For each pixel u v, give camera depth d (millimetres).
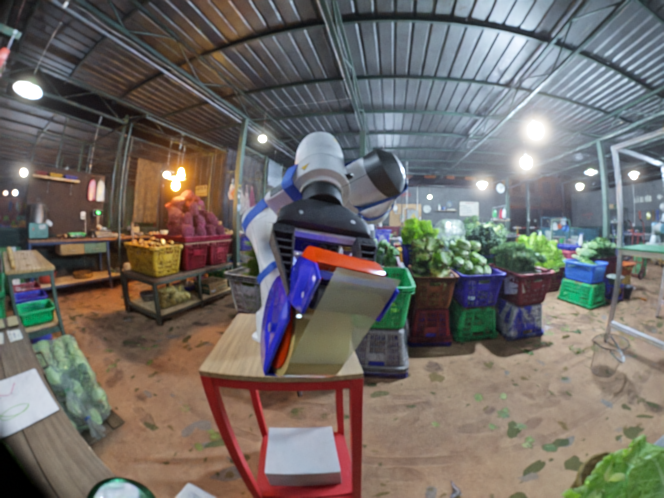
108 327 1267
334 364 214
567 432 601
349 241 295
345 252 2184
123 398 642
